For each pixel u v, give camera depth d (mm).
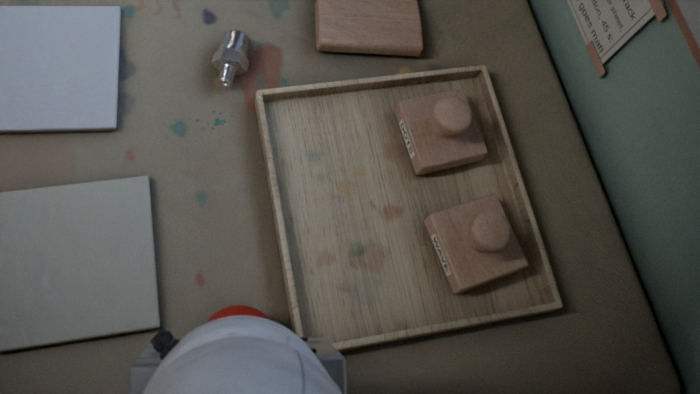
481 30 791
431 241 673
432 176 703
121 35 732
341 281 647
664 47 634
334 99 727
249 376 236
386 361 626
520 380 633
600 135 736
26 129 667
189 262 641
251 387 229
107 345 603
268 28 758
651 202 674
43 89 685
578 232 701
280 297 638
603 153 735
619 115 703
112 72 702
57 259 619
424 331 622
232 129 702
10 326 591
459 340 642
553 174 725
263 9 767
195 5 759
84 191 647
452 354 636
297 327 610
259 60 740
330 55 753
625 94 691
